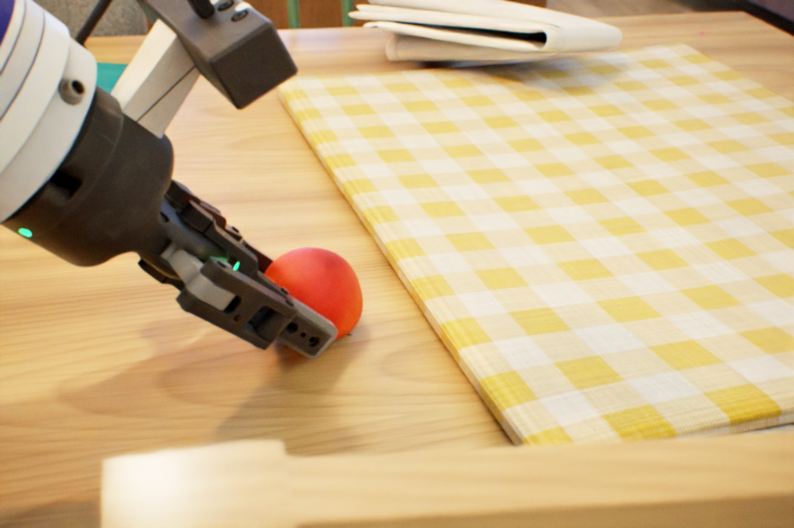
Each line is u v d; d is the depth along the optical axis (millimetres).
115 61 983
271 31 380
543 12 919
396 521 178
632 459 192
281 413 476
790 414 453
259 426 467
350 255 621
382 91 857
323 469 188
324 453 450
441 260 584
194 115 846
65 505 418
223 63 378
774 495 184
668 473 188
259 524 175
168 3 434
